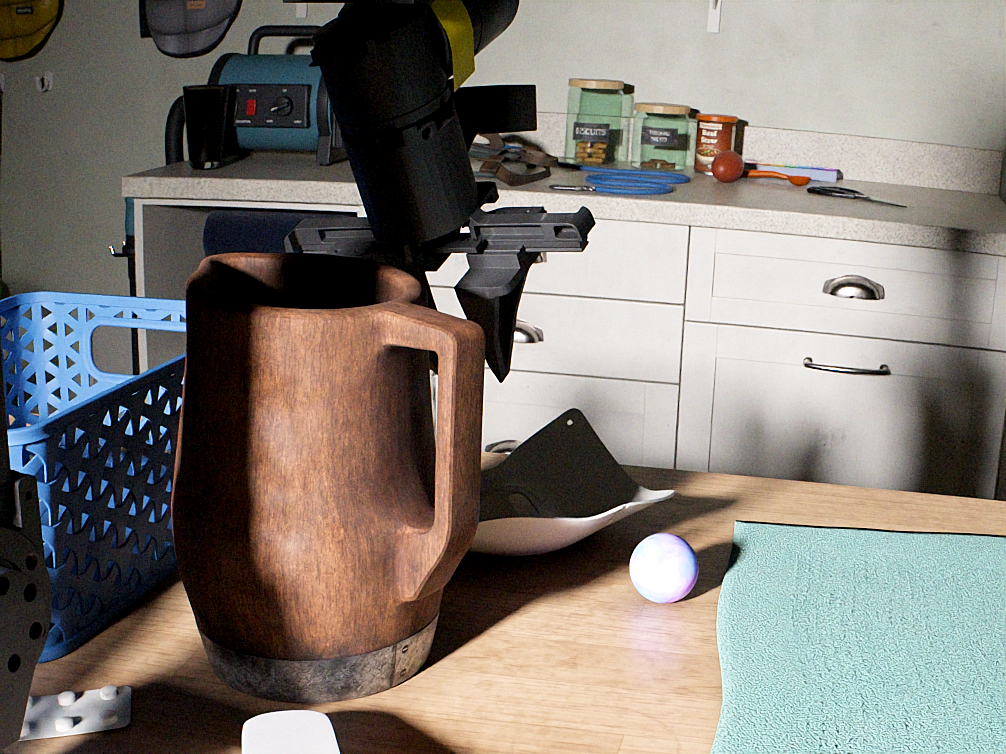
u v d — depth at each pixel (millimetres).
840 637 687
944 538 828
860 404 2329
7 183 2754
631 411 2333
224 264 578
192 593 559
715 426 2347
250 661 560
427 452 585
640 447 2363
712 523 829
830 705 618
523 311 2274
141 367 2338
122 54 2655
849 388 2319
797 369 2309
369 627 567
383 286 596
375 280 598
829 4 2622
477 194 649
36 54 2650
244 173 2242
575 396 2325
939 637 696
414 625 593
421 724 570
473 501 559
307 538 537
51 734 518
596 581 731
